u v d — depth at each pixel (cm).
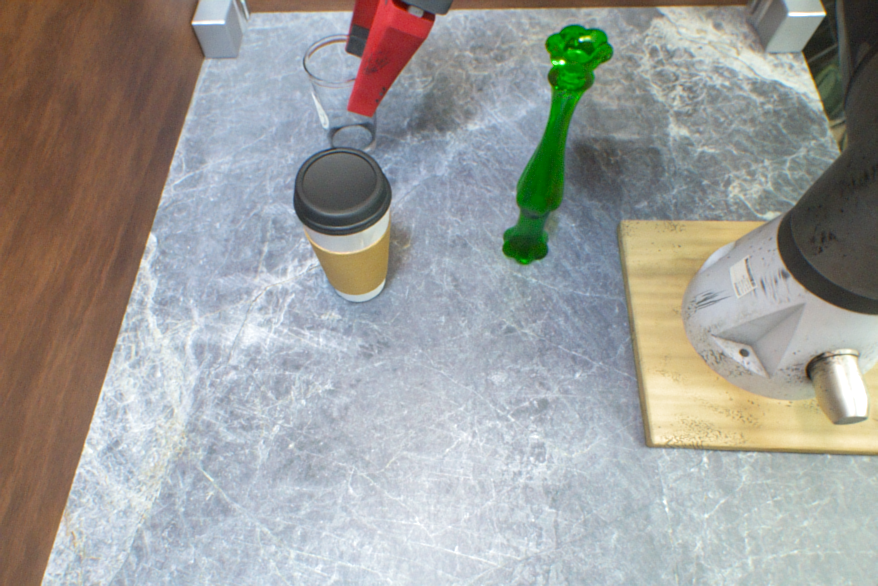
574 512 33.4
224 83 51.5
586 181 44.4
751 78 48.5
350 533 33.5
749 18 51.9
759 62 49.3
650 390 35.3
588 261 41.1
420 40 32.6
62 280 34.1
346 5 54.7
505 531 33.1
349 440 36.1
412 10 30.5
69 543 34.1
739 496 33.4
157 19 44.4
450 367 38.0
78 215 35.4
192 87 51.0
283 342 39.4
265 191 45.6
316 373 38.2
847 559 31.6
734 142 45.4
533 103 48.5
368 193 31.2
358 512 34.0
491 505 33.8
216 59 53.1
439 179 45.3
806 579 31.2
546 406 36.4
